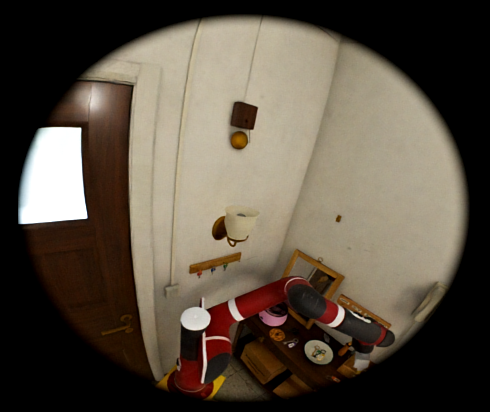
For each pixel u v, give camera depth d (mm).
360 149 904
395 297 825
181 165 689
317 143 1079
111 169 561
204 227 874
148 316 874
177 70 541
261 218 1092
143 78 489
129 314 821
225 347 641
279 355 993
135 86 498
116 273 708
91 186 545
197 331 487
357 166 926
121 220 643
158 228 740
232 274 1156
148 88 508
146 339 940
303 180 1177
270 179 999
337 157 1000
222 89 653
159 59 497
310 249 1185
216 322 732
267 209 1090
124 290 759
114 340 827
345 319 592
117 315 785
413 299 760
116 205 613
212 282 1076
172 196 719
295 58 765
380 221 869
